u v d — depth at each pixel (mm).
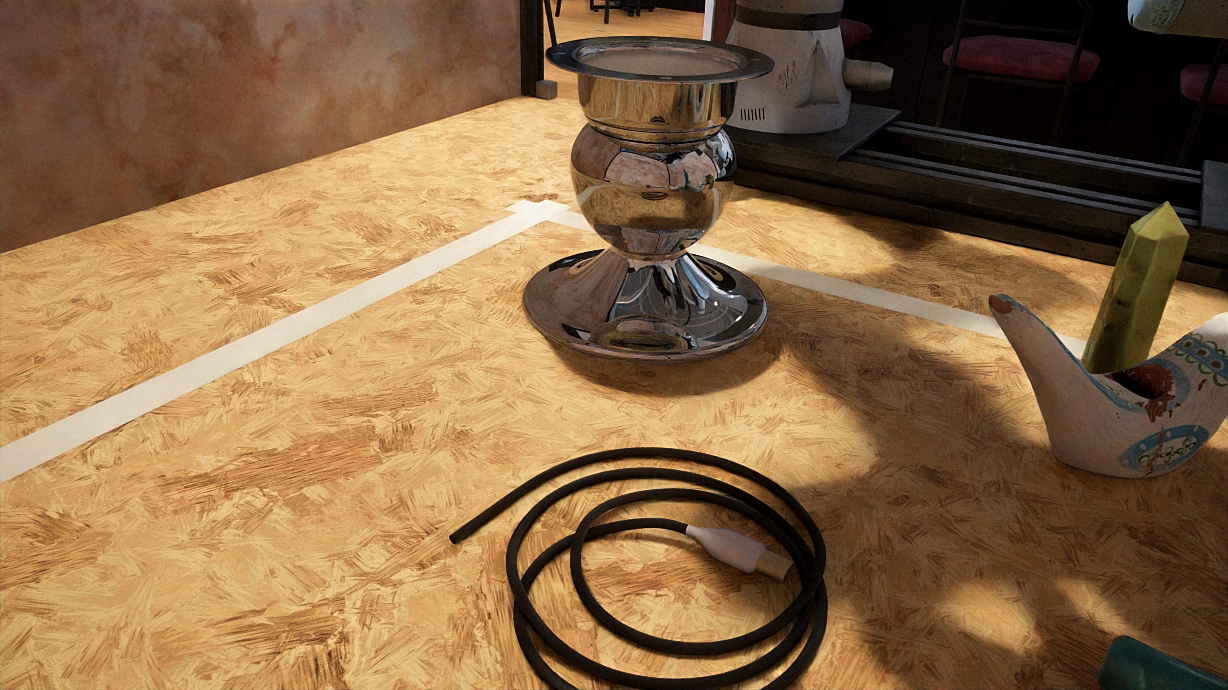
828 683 298
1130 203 626
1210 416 397
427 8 849
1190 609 334
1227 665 311
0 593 321
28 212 589
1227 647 318
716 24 2796
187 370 460
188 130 672
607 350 484
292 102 746
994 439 430
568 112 953
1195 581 348
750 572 338
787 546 353
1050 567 352
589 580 337
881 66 736
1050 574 348
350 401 440
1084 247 630
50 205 600
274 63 720
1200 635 323
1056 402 384
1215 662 312
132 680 290
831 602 331
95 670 293
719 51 501
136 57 622
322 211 669
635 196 467
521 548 351
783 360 492
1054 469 410
